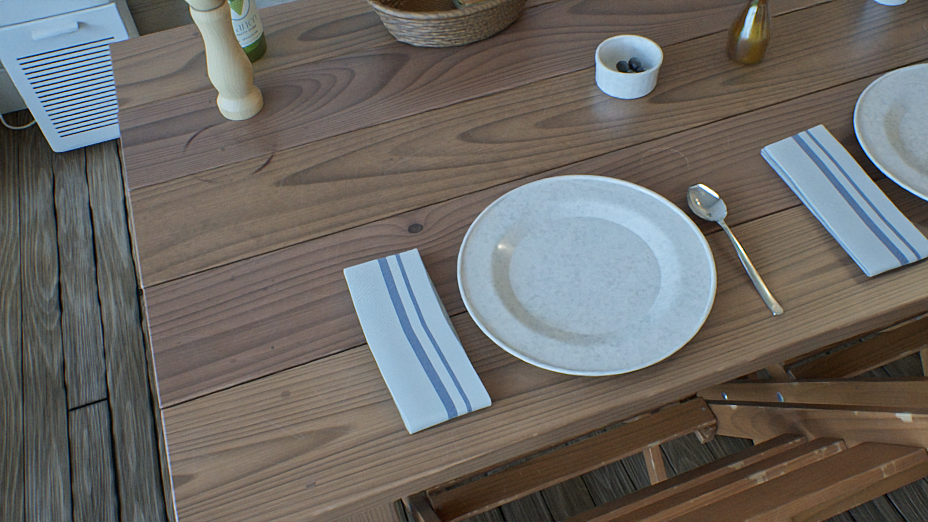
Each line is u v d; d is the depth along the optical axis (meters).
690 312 0.850
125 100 1.138
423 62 1.165
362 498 0.761
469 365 0.829
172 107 1.124
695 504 0.831
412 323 0.865
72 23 1.941
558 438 0.813
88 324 1.849
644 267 0.901
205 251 0.957
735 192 0.981
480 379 0.833
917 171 0.964
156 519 1.554
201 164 1.050
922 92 1.055
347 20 1.237
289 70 1.165
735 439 1.608
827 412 0.881
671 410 1.154
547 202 0.957
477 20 1.142
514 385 0.827
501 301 0.870
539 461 1.114
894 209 0.937
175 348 0.872
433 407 0.799
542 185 0.973
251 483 0.772
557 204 0.957
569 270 0.903
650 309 0.865
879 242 0.907
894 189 0.974
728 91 1.097
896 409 0.786
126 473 1.616
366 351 0.860
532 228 0.943
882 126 1.014
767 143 1.031
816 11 1.200
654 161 1.020
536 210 0.952
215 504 0.761
